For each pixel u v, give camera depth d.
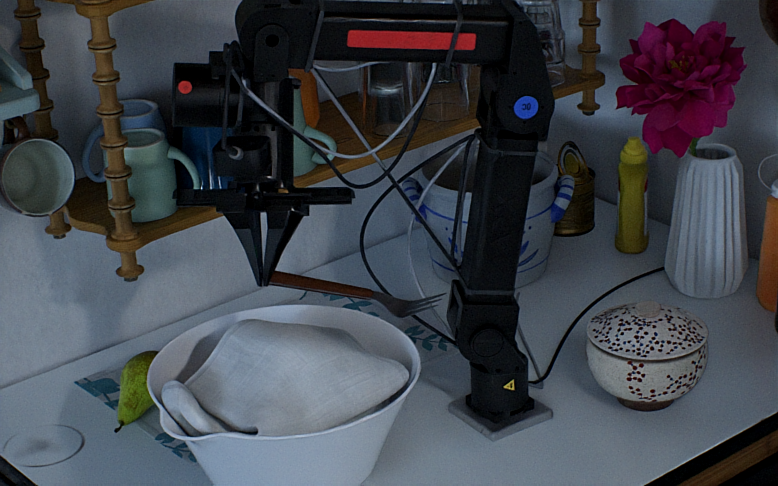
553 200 2.074
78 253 1.934
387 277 2.131
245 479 1.616
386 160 2.196
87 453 1.781
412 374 1.669
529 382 1.827
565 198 2.063
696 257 2.012
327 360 1.633
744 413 1.797
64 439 1.809
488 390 1.769
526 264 2.068
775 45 2.012
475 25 1.589
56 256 1.916
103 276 1.967
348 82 2.111
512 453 1.746
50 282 1.922
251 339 1.657
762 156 2.083
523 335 1.968
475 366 1.773
